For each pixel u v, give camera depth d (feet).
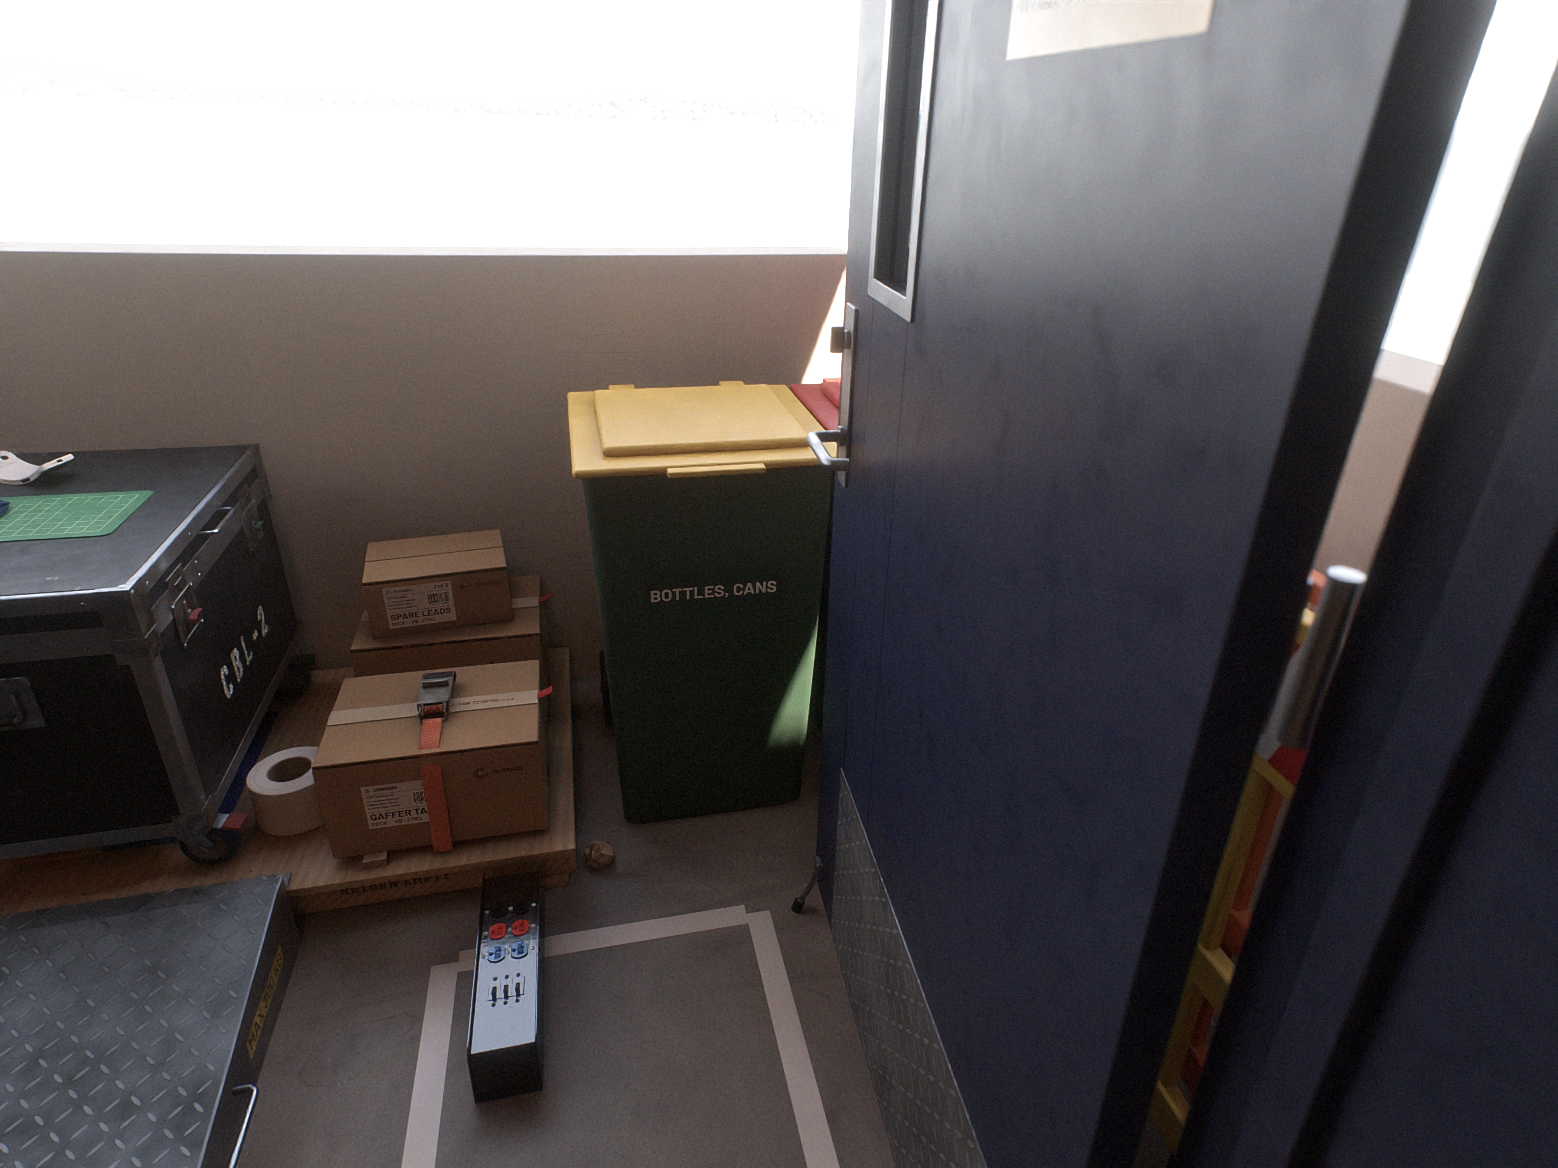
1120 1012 2.306
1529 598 1.414
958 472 3.186
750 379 7.711
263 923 5.477
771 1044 5.261
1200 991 3.999
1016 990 2.952
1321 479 1.681
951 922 3.543
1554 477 1.359
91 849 5.970
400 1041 5.244
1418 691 1.601
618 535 5.648
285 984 5.528
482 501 7.663
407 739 5.767
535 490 7.721
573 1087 5.013
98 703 5.027
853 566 4.760
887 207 3.947
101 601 4.786
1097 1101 2.459
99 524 5.489
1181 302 1.889
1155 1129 4.892
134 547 5.236
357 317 6.848
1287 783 3.324
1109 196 2.138
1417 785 1.620
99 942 5.342
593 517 5.565
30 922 5.439
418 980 5.604
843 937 5.514
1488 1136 1.611
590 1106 4.921
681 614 6.019
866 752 4.714
